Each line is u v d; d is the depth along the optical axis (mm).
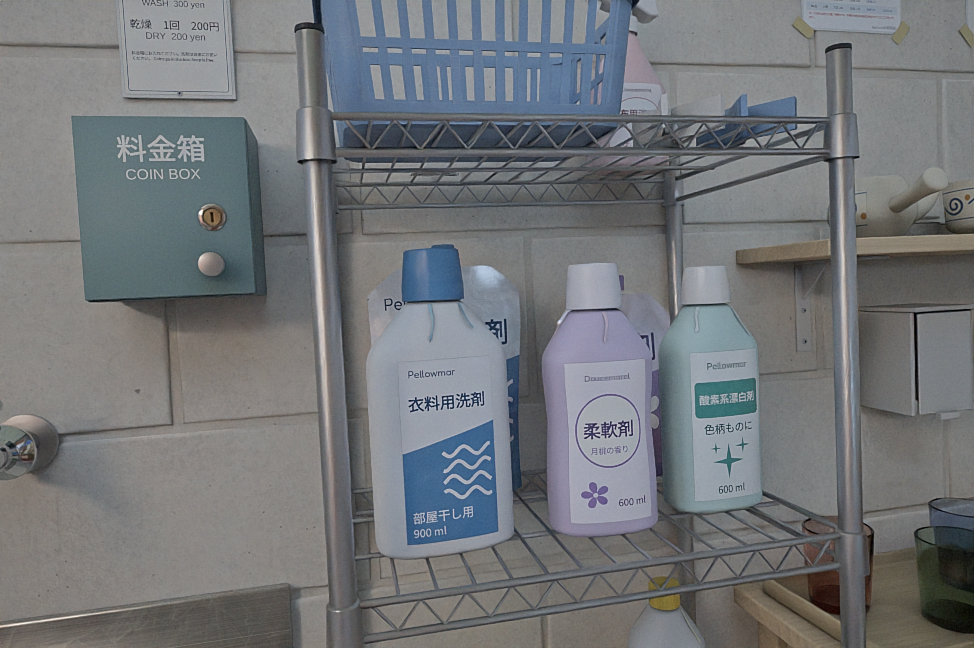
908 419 928
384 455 535
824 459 901
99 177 610
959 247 732
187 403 726
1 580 692
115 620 701
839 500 556
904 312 827
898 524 930
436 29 770
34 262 688
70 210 695
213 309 728
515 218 798
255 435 741
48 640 688
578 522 565
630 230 835
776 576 541
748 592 841
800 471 894
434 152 470
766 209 871
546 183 783
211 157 631
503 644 811
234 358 735
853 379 543
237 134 635
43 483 698
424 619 789
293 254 744
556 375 565
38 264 689
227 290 637
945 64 923
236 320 734
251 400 740
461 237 789
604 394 560
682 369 607
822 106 884
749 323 870
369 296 684
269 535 748
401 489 533
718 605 873
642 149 505
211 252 611
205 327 727
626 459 565
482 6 781
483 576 803
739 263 854
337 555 458
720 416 606
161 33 703
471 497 545
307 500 756
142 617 707
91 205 610
